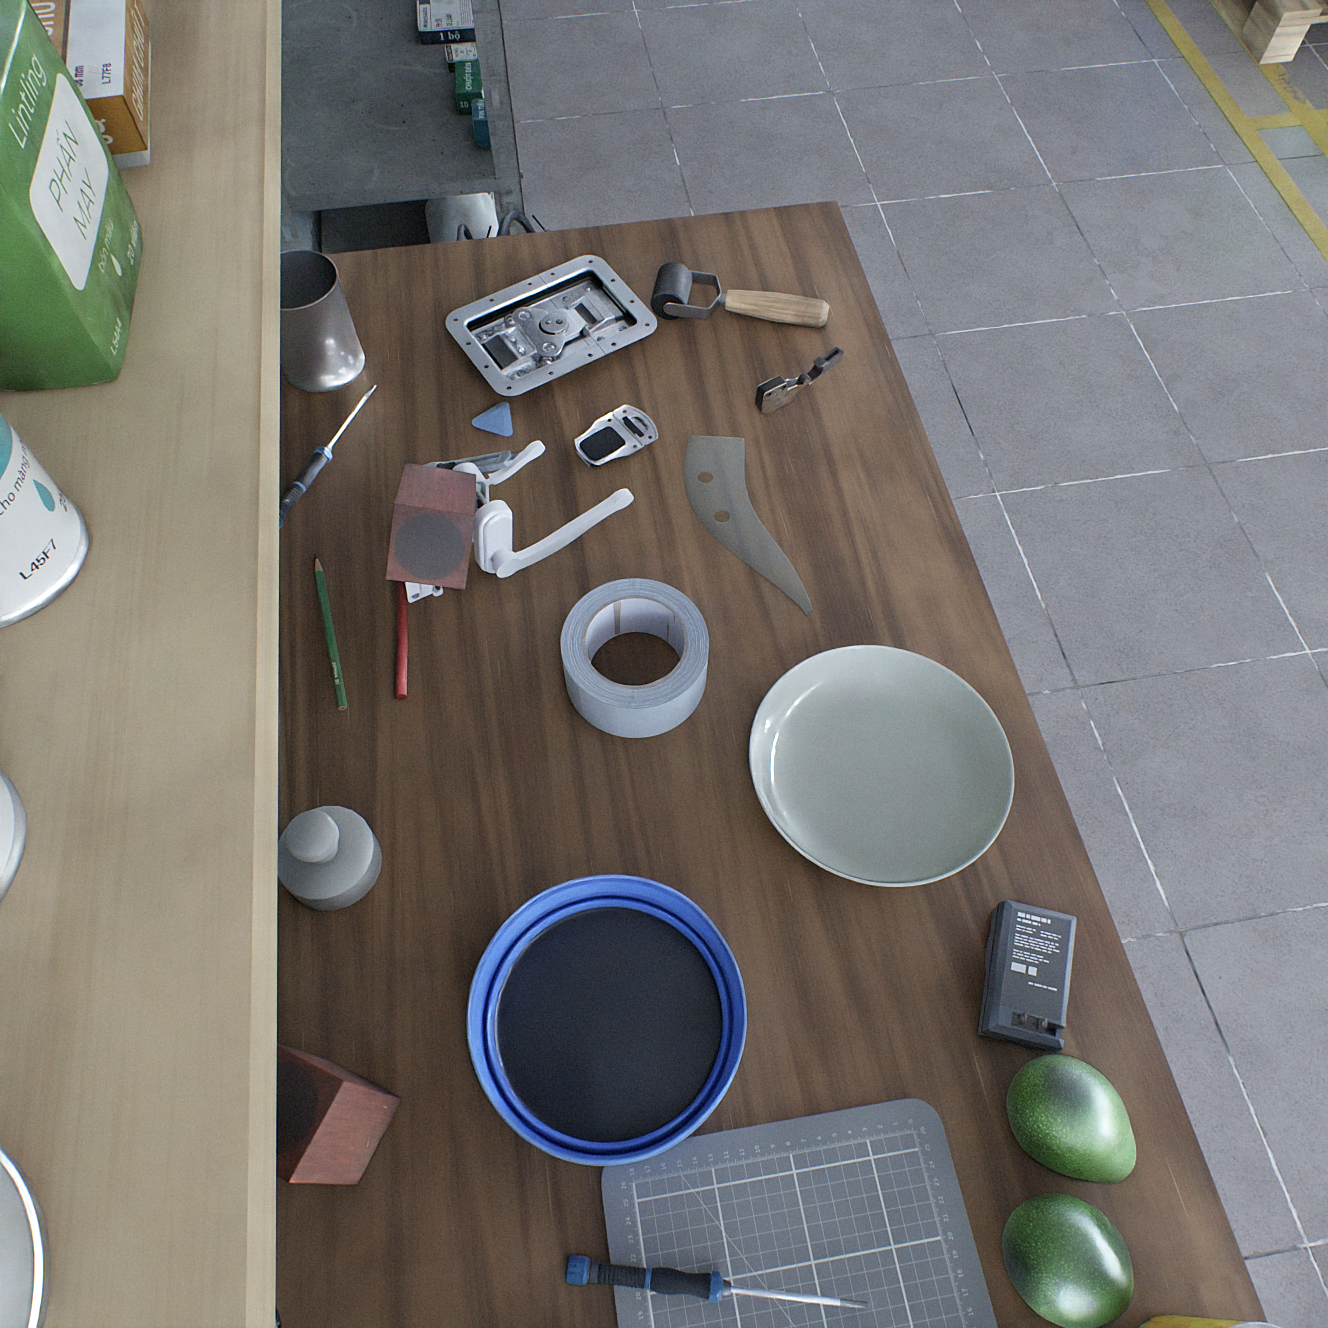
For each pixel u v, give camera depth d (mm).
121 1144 239
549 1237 653
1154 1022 1553
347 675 845
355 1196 663
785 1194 663
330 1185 666
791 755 809
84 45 395
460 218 1950
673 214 2417
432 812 789
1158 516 2008
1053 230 2403
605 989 720
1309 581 1938
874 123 2588
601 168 2495
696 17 2803
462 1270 644
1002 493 2031
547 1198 664
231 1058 248
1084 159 2527
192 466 335
